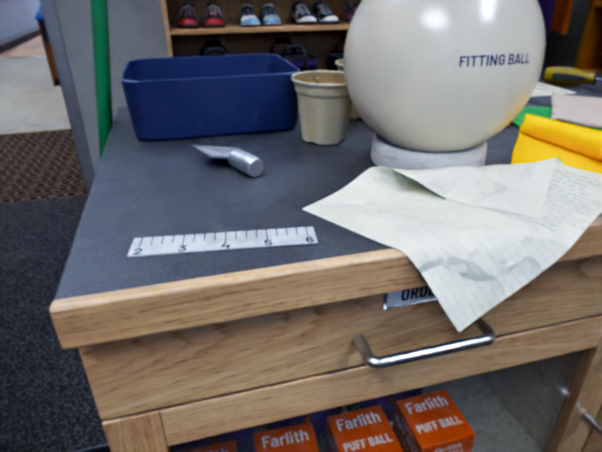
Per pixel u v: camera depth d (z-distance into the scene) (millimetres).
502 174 507
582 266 493
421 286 407
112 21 2359
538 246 410
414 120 472
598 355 580
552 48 2890
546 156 570
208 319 361
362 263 377
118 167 564
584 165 542
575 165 542
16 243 2281
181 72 792
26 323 1752
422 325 469
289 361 442
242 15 2294
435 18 424
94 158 2644
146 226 430
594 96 886
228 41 2539
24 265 2106
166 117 634
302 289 373
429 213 450
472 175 500
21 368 1550
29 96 5115
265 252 388
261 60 819
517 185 499
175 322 354
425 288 443
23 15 10715
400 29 439
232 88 638
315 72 658
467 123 466
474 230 415
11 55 7837
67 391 1463
